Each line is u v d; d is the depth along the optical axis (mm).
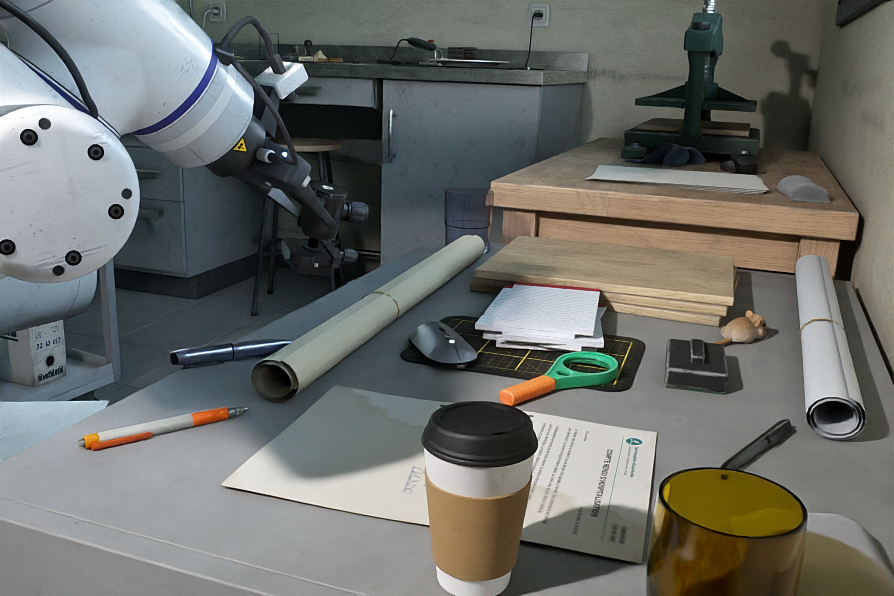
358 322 887
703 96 2001
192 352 835
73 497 589
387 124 2754
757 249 1402
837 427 734
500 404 504
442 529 480
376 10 3392
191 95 642
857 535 535
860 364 918
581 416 759
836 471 667
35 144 443
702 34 1822
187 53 631
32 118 441
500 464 456
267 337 942
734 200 1374
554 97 2744
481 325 926
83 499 587
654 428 739
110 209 472
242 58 3404
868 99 1444
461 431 462
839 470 669
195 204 3188
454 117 2671
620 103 3155
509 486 466
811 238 1351
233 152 710
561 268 1150
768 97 2974
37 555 555
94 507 578
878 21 1422
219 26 3650
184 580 513
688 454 690
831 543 516
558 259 1202
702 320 1040
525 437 467
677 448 701
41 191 450
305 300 3319
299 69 751
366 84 2746
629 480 639
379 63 3233
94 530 550
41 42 574
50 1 553
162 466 640
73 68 558
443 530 480
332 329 845
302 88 2790
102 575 537
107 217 472
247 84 702
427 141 2721
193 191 3166
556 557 540
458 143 2687
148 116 639
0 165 437
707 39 1821
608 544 552
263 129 734
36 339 1912
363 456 664
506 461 458
